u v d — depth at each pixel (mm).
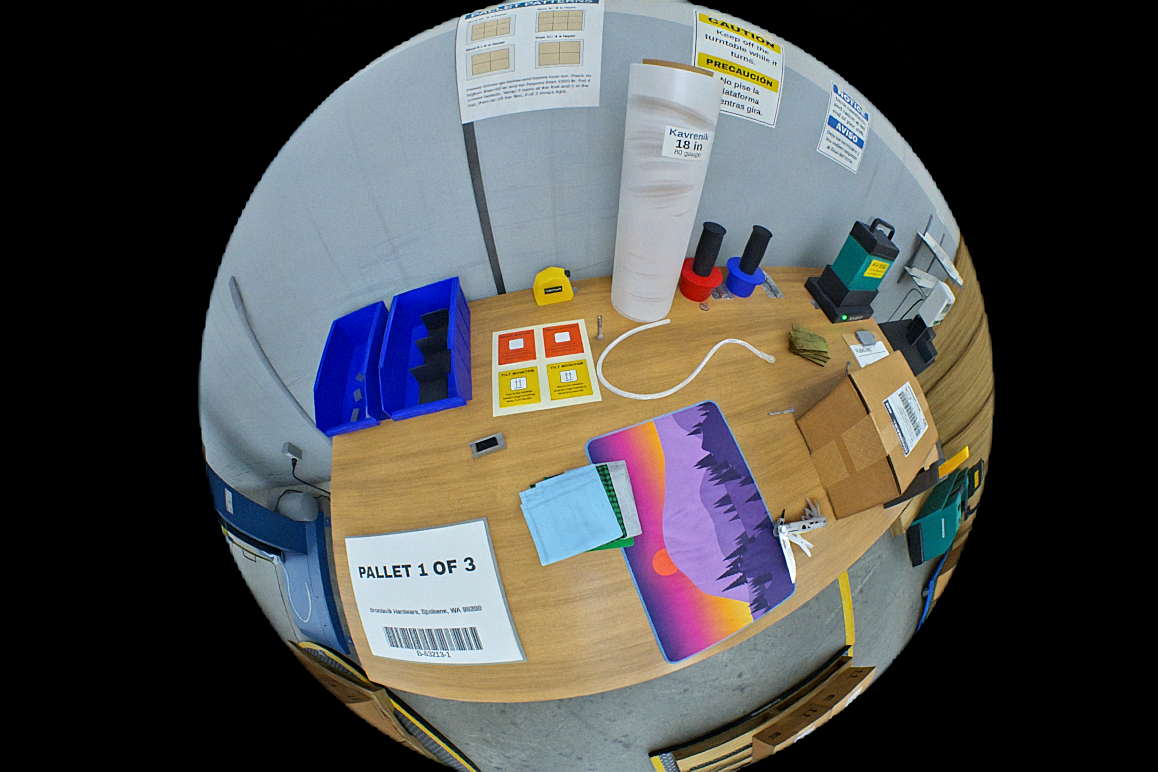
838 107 253
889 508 397
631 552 390
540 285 563
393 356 467
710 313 620
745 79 271
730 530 404
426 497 414
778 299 665
